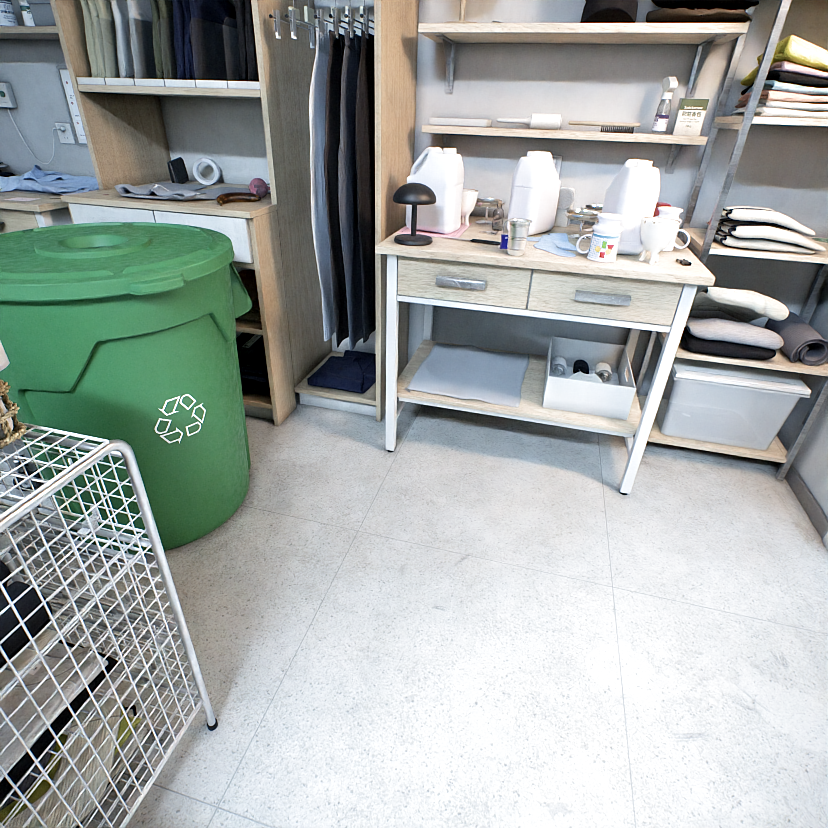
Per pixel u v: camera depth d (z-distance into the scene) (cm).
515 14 178.2
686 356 182.9
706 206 191.3
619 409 180.5
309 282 225.6
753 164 181.4
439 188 169.8
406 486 186.6
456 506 177.9
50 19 201.8
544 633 135.2
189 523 154.7
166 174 235.4
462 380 203.2
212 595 142.3
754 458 209.4
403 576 150.3
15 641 63.9
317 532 164.8
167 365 128.9
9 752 72.0
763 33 164.1
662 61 174.1
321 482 187.0
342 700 118.1
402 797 101.7
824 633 138.0
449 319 240.3
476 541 163.6
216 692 118.8
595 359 214.2
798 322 185.8
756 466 204.6
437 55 190.1
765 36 164.3
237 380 164.3
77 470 65.3
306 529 165.8
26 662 81.1
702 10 145.8
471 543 162.7
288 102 185.0
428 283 166.0
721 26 146.2
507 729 113.7
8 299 105.9
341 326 202.6
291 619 136.4
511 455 205.8
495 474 194.5
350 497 180.3
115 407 126.5
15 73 236.7
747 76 162.8
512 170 202.4
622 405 179.5
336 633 133.2
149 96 218.8
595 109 185.6
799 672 127.8
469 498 181.8
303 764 106.3
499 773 106.0
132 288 112.1
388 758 107.8
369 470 194.2
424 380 202.8
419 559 156.2
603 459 205.4
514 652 130.1
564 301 157.5
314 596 143.1
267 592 143.8
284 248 199.2
